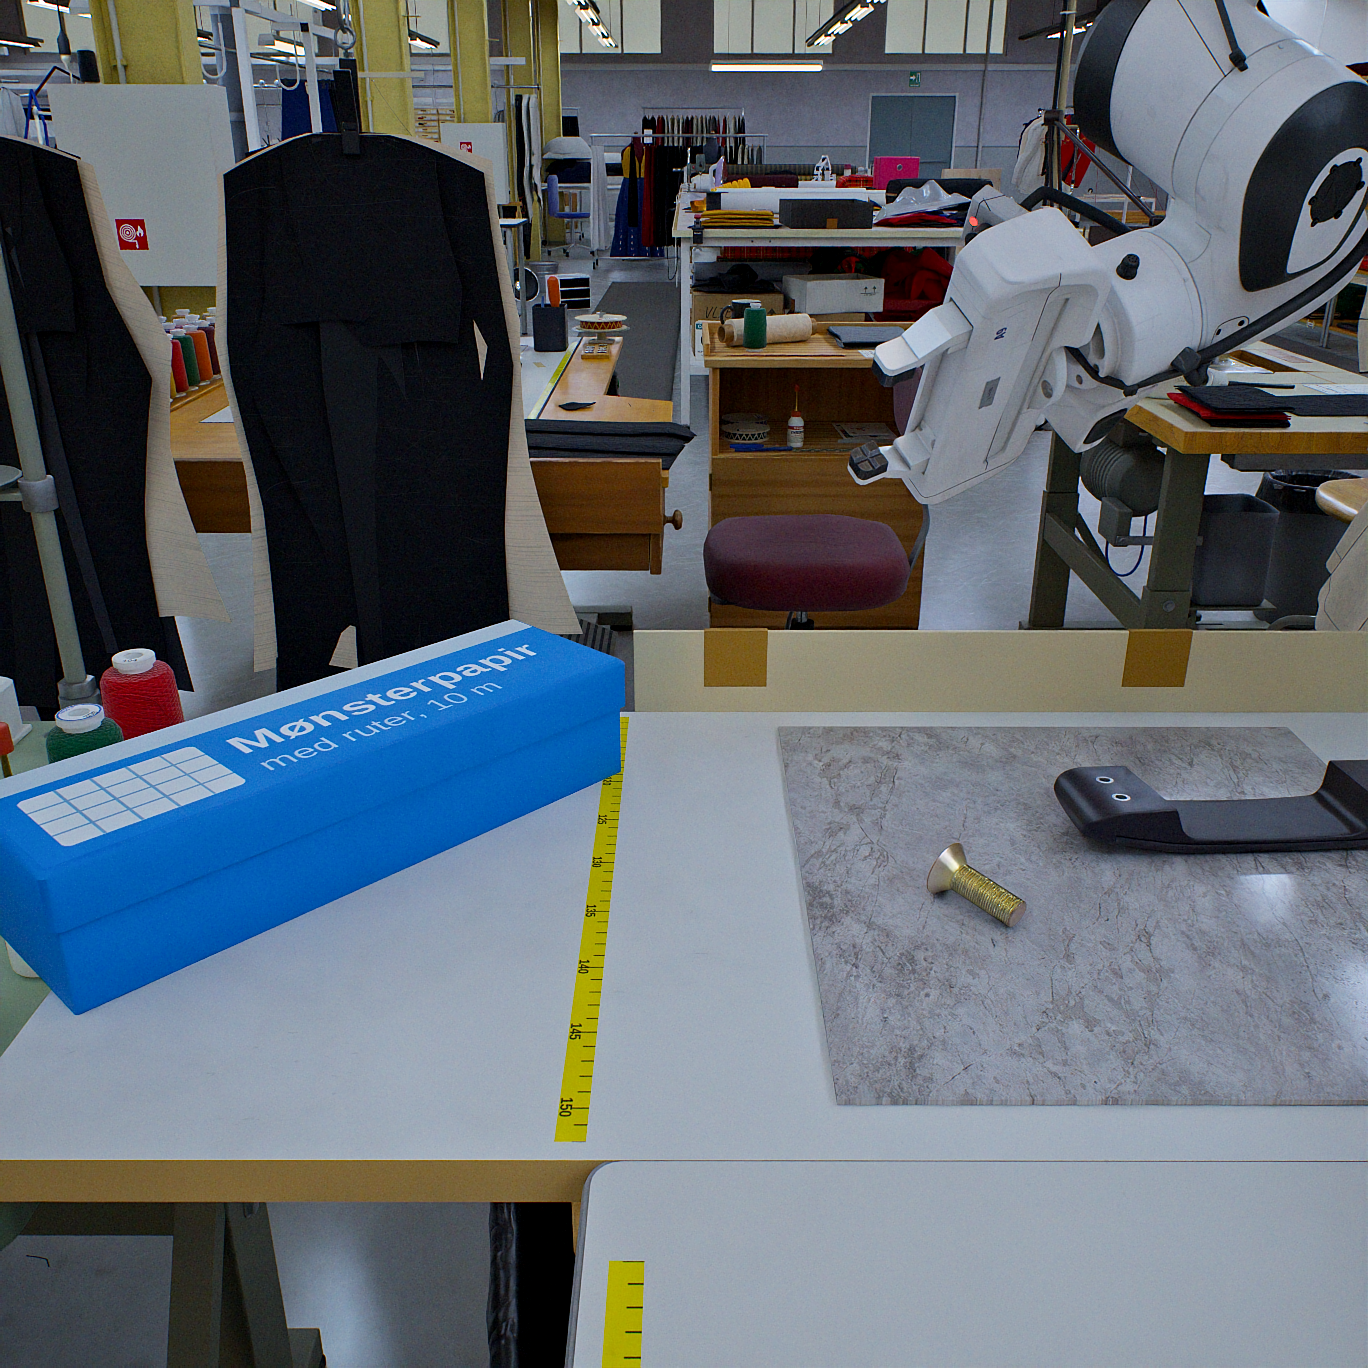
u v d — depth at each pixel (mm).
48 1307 1460
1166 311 699
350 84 1570
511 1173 512
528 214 11786
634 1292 450
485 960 635
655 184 13720
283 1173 512
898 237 5626
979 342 654
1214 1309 444
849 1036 575
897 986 610
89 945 588
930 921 661
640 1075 556
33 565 1821
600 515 1910
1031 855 723
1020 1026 582
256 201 1642
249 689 3125
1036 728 881
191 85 4173
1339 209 666
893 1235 474
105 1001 602
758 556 2473
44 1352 1405
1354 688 908
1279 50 649
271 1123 529
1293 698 911
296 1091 546
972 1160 510
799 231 5615
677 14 22198
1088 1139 521
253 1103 540
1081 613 3642
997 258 625
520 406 1766
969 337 658
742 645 895
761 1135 522
